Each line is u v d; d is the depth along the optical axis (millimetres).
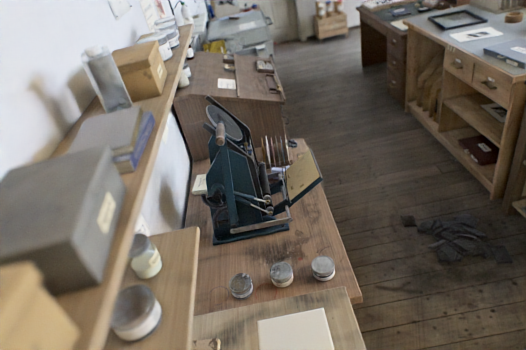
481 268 2095
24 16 851
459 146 2854
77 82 1036
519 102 2085
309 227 1559
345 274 1329
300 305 1148
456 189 2650
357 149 3315
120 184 626
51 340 372
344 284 1296
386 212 2604
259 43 3411
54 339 376
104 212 535
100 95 834
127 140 704
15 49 793
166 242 923
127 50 1065
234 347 1079
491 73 2200
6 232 453
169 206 1630
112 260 506
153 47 1031
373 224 2536
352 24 6215
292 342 1055
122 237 543
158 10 2222
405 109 3656
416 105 3496
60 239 419
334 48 5665
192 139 2141
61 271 449
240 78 2269
